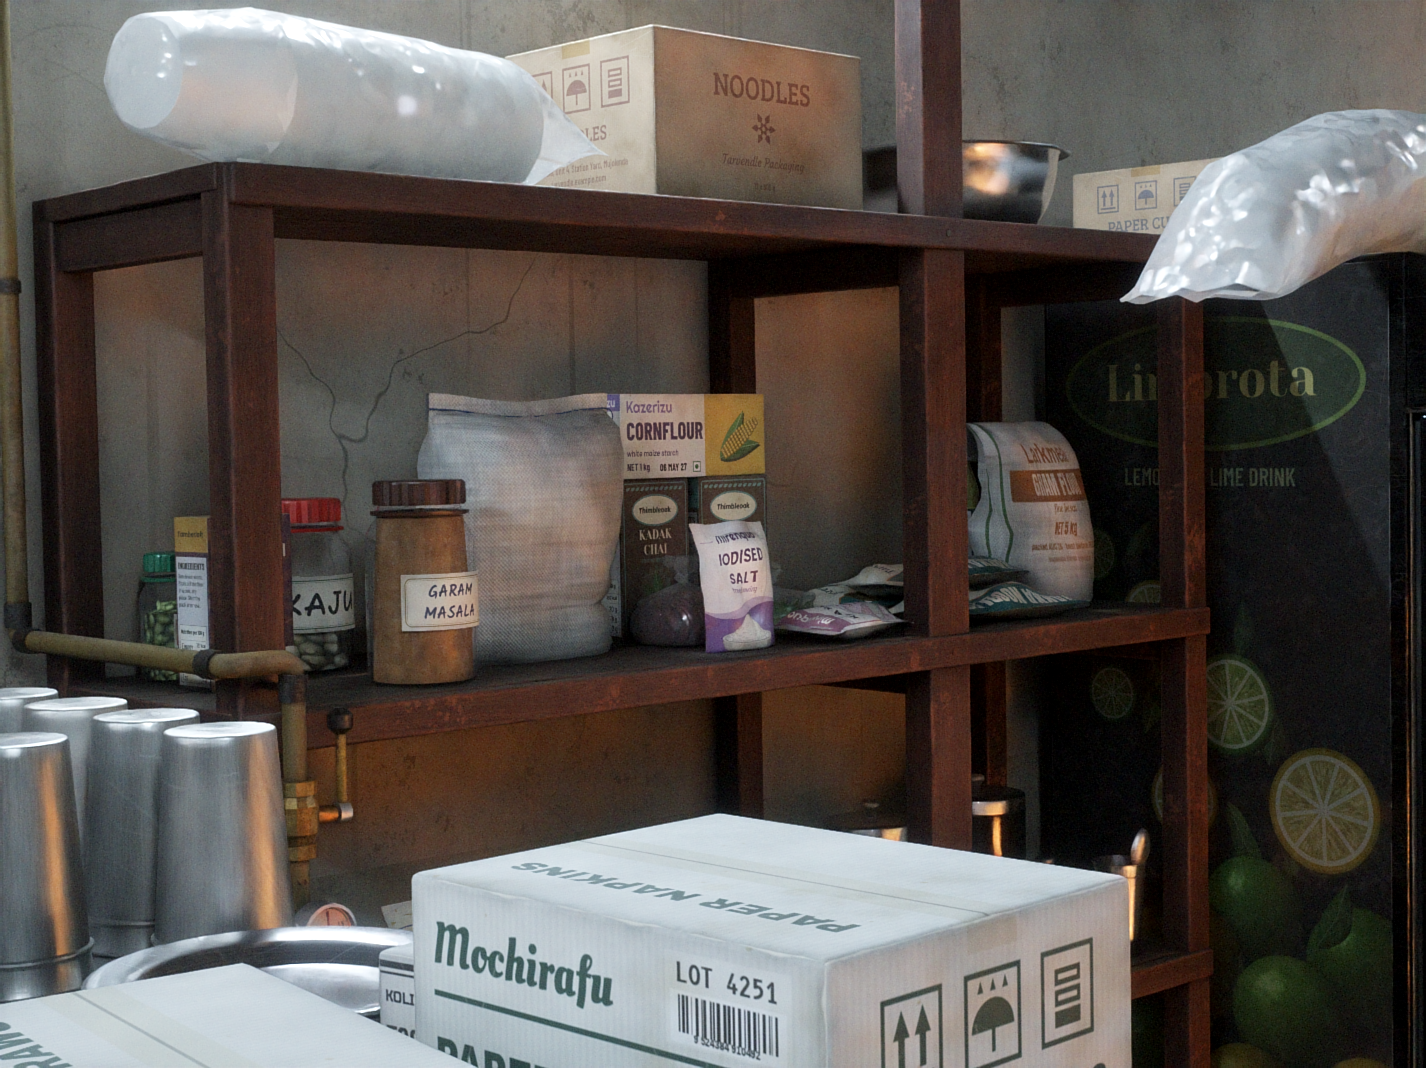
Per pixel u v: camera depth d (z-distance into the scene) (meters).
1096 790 3.124
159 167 2.299
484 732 2.598
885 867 0.727
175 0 2.308
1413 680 2.760
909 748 2.567
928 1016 0.633
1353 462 2.793
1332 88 3.805
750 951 0.622
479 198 2.077
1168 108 3.486
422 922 0.730
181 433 2.322
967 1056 0.646
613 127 2.421
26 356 2.204
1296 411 2.852
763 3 2.883
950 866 0.727
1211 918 2.986
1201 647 2.895
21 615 2.150
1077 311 3.113
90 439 2.197
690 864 0.738
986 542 2.934
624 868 0.734
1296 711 2.872
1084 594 2.895
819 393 2.967
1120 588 3.077
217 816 1.047
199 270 2.333
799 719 2.953
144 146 2.287
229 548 1.925
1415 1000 2.777
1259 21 3.652
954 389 2.554
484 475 2.274
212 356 1.933
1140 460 3.042
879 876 0.713
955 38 2.544
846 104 2.587
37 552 2.215
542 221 2.130
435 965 0.726
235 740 1.051
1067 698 3.156
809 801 2.969
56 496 2.182
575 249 2.596
